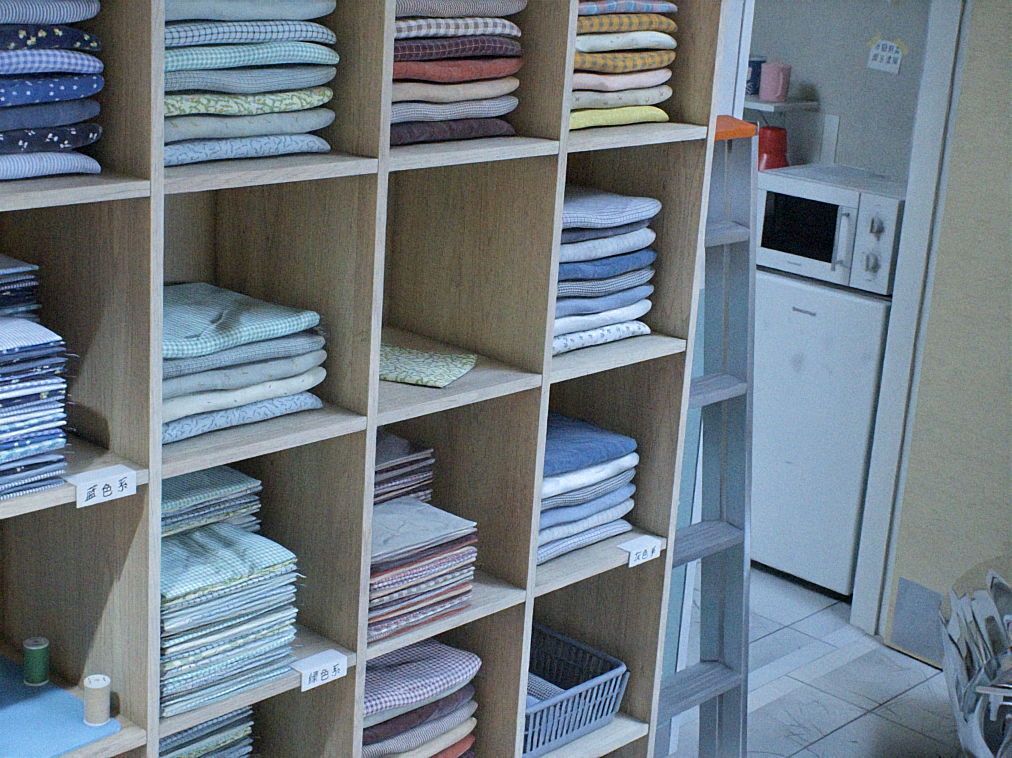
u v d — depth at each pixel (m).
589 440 2.782
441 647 2.692
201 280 2.440
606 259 2.664
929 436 4.100
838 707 3.957
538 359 2.517
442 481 2.708
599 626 3.003
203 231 2.421
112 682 2.163
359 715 2.404
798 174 4.478
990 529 4.011
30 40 1.832
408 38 2.283
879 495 4.287
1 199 1.798
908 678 4.130
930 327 4.053
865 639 4.330
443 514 2.526
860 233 4.302
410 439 2.745
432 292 2.653
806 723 3.871
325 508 2.366
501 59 2.380
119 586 2.115
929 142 4.031
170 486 2.344
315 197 2.272
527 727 2.860
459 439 2.665
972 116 3.888
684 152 2.703
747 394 3.284
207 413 2.151
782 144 4.769
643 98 2.610
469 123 2.355
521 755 2.707
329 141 2.234
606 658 2.956
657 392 2.823
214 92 2.075
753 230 3.222
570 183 2.820
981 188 3.897
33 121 1.860
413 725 2.582
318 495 2.372
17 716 2.130
